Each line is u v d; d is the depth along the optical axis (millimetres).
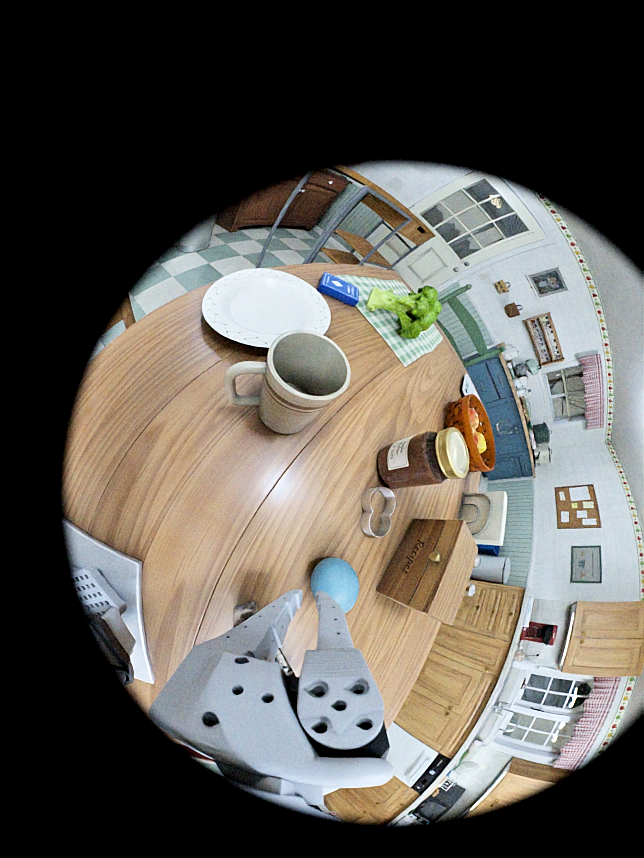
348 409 264
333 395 141
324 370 171
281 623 64
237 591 140
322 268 205
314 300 191
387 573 290
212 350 114
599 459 1627
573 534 1518
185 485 112
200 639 91
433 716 826
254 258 423
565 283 555
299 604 87
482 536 419
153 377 65
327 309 209
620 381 862
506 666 849
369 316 300
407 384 377
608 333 650
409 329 323
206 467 129
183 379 96
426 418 418
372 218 561
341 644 54
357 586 195
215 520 134
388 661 279
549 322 1026
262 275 116
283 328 174
